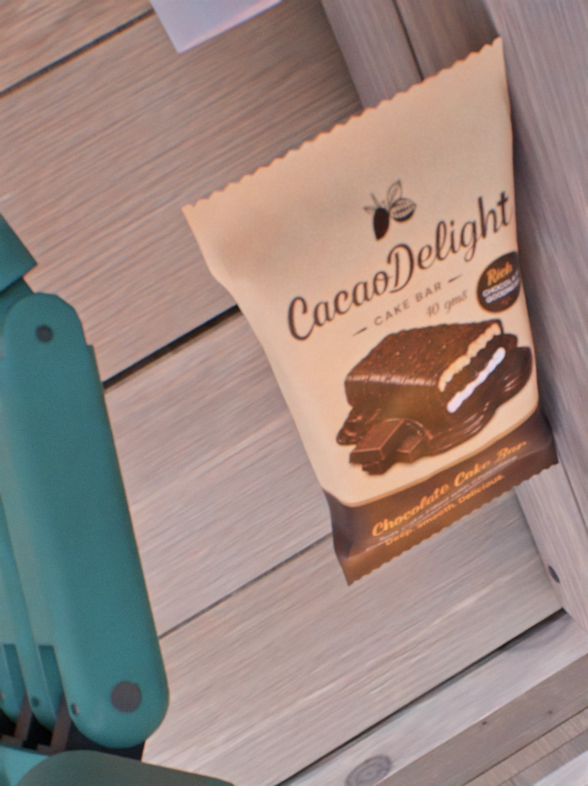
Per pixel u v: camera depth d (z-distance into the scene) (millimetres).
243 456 512
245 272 330
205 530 522
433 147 331
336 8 418
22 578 192
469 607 597
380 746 615
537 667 630
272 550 539
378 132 322
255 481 520
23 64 410
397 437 404
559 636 626
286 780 608
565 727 1681
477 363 393
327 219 329
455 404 404
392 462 412
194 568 529
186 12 229
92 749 189
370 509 425
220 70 435
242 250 327
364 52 418
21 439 181
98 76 421
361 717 605
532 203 363
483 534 579
